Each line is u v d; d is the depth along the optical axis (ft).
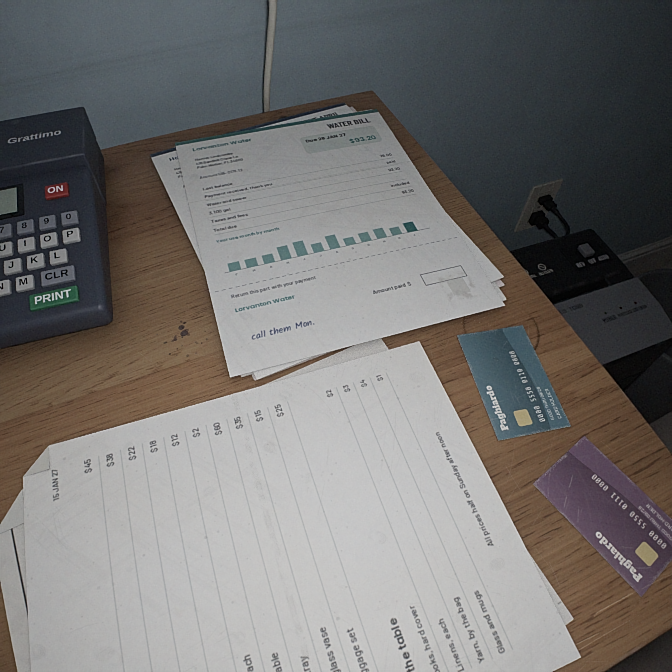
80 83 1.568
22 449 1.039
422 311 1.255
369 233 1.404
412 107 2.185
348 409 1.109
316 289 1.286
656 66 2.584
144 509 0.974
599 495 1.016
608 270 2.585
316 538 0.954
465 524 0.976
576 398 1.146
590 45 2.292
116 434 1.060
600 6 2.131
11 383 1.126
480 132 2.472
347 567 0.926
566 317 2.402
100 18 1.447
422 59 2.010
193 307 1.262
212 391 1.131
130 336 1.207
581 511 0.998
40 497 0.978
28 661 0.822
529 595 0.905
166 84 1.686
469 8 1.905
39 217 1.229
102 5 1.422
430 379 1.158
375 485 1.016
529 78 2.313
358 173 1.549
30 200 1.247
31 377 1.136
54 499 0.978
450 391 1.148
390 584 0.911
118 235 1.396
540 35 2.137
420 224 1.431
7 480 1.000
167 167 1.550
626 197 3.572
